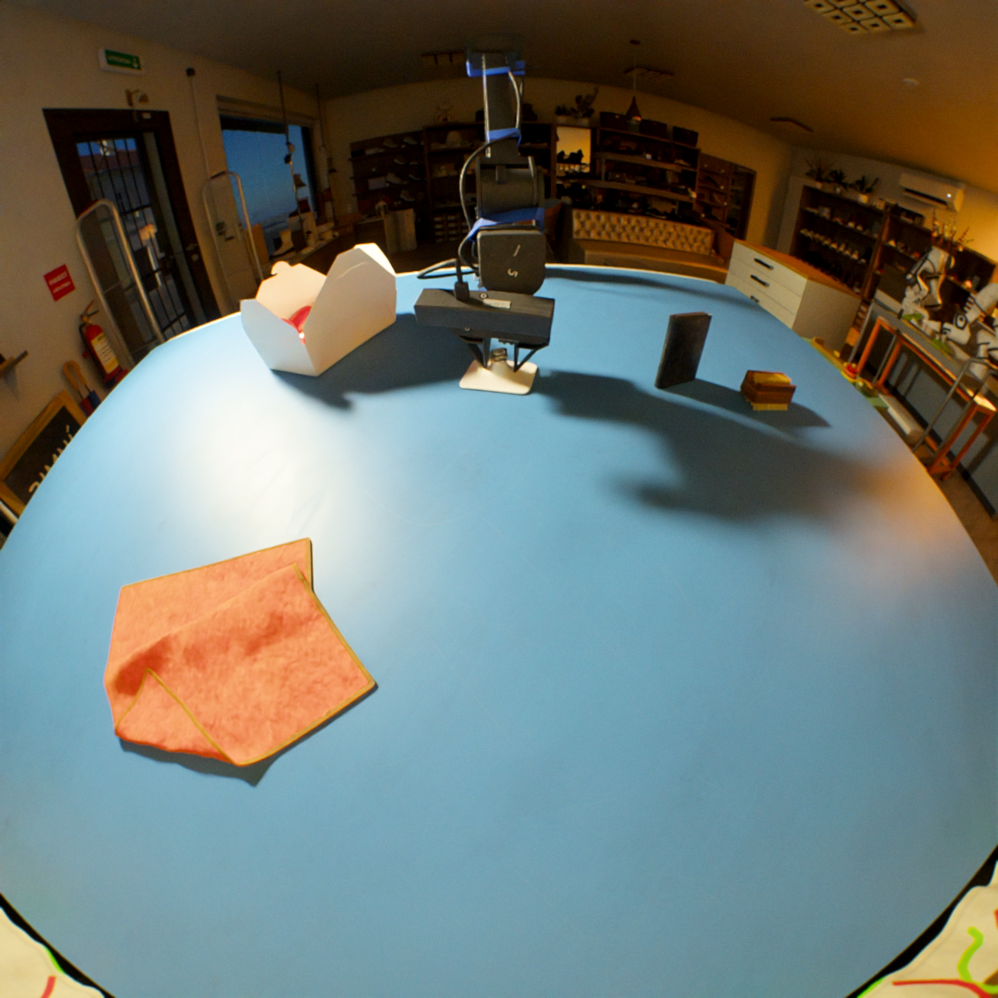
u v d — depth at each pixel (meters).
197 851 0.118
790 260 1.644
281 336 0.453
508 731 0.212
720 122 3.012
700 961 0.075
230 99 1.228
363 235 3.350
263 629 0.246
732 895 0.107
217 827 0.137
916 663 0.181
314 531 0.322
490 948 0.103
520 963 0.093
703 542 0.303
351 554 0.306
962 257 1.270
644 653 0.244
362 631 0.260
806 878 0.096
